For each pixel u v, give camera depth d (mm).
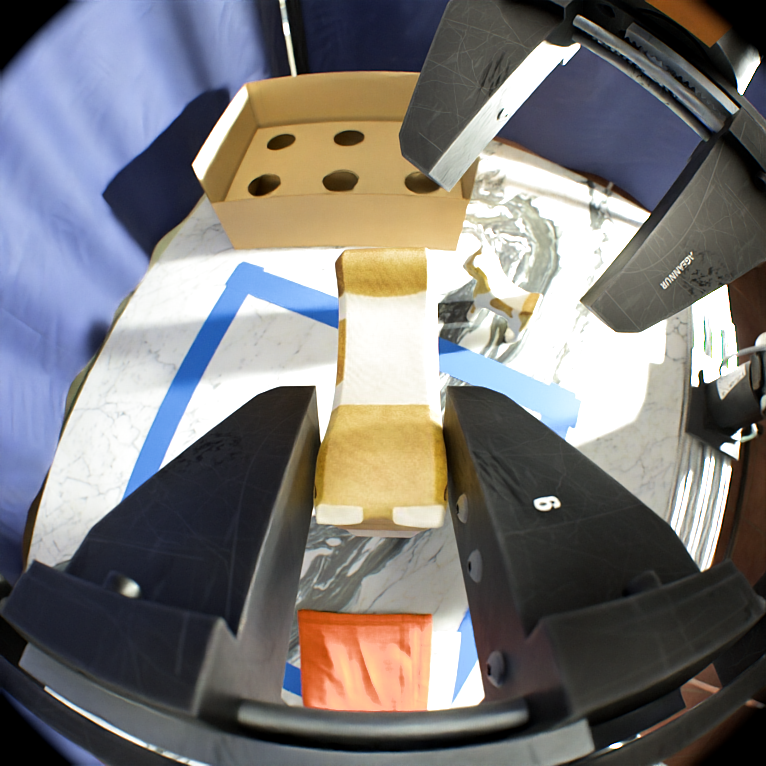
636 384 407
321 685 290
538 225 482
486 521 58
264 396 93
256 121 444
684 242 70
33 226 245
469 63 76
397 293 118
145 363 412
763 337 269
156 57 263
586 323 432
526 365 413
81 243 325
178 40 277
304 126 454
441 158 89
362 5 375
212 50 341
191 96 372
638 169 466
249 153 435
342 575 342
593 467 66
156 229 457
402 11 362
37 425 333
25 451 310
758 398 279
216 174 369
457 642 316
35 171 206
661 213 75
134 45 217
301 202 383
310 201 382
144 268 450
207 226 481
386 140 438
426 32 395
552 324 431
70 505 349
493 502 59
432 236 436
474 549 64
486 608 53
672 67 54
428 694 289
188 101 373
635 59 60
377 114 445
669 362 417
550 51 73
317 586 338
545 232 478
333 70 526
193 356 415
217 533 51
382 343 120
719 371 363
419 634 314
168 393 400
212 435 76
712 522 328
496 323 430
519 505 58
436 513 81
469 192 364
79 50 156
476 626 57
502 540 51
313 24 424
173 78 317
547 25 62
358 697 285
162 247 722
